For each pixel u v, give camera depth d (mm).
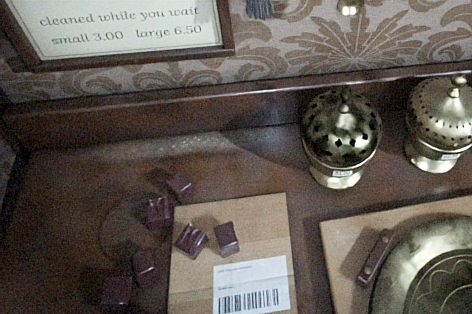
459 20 561
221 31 472
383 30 546
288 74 583
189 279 466
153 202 502
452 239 484
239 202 523
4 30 425
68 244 486
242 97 545
